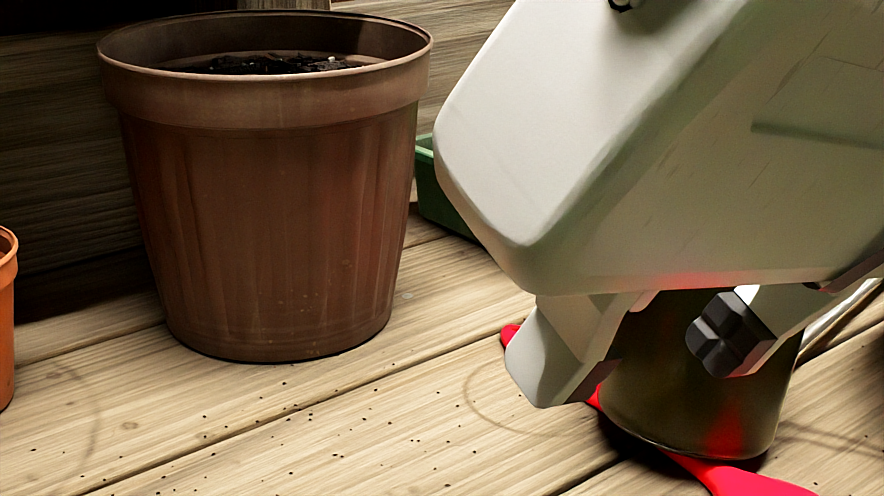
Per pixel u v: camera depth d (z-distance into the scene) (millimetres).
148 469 481
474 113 182
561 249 173
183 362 565
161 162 521
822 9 162
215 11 631
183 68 601
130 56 591
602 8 166
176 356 571
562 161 169
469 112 183
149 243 569
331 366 562
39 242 659
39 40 625
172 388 540
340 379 550
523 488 463
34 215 652
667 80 159
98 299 635
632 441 498
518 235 175
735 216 199
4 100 621
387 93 519
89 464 478
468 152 182
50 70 633
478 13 835
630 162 165
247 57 640
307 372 556
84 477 469
